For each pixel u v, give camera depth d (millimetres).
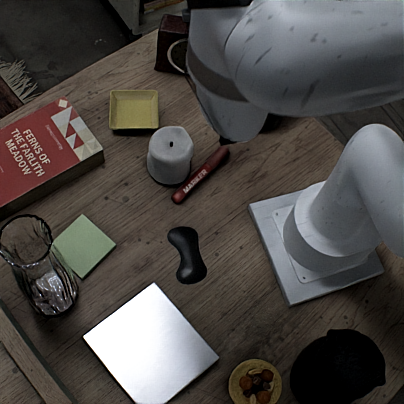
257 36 250
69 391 677
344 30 244
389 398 727
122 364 694
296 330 764
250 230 833
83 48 2040
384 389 733
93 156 824
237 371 712
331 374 594
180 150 808
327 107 280
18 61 1975
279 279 785
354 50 248
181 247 802
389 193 555
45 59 1993
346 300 795
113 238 799
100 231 789
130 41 2084
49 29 2073
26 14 2104
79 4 2161
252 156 899
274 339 754
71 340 718
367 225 759
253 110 349
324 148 927
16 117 882
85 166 831
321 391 639
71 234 781
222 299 774
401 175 555
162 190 848
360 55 250
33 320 724
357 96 279
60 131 834
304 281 781
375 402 722
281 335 758
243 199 858
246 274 798
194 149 892
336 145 933
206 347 720
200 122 920
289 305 771
